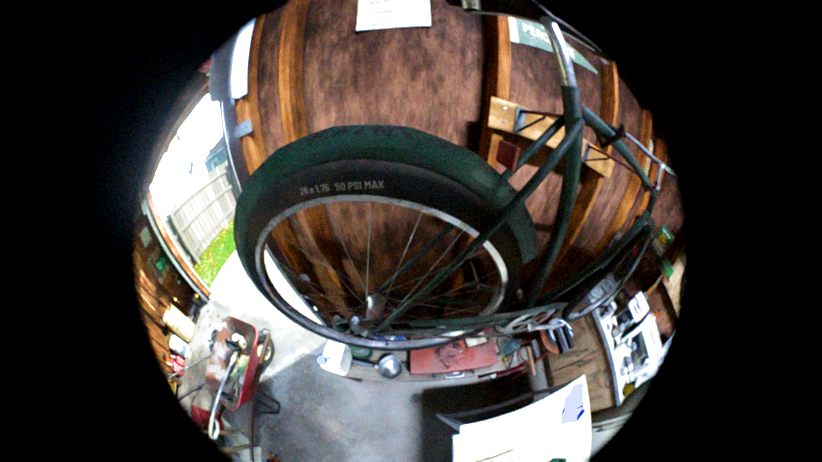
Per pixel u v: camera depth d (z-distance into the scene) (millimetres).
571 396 392
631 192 385
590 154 319
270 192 170
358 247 777
